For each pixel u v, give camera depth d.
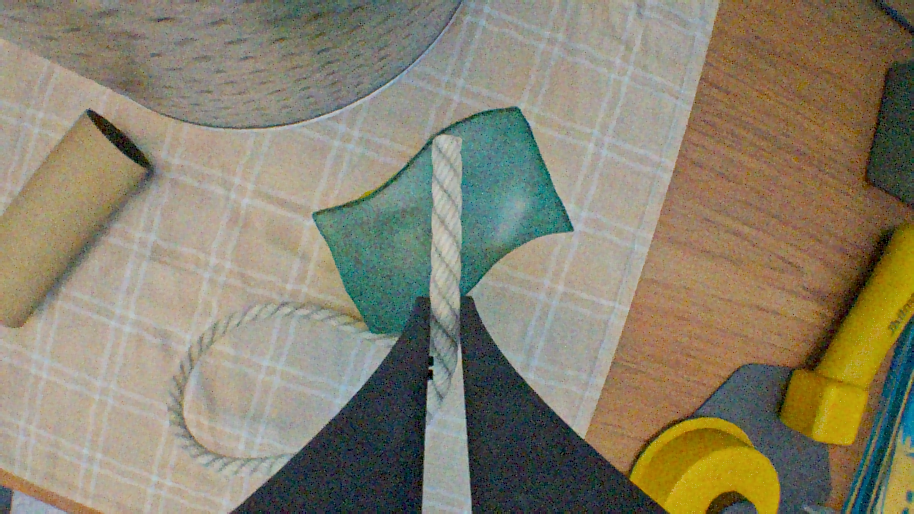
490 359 0.135
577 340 0.350
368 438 0.101
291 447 0.333
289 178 0.325
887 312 0.335
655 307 0.355
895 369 0.375
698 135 0.353
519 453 0.096
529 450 0.097
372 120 0.329
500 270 0.342
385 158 0.331
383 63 0.269
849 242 0.371
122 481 0.322
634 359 0.356
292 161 0.325
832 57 0.362
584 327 0.350
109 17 0.121
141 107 0.307
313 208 0.328
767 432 0.368
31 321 0.311
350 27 0.188
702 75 0.351
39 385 0.313
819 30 0.360
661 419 0.360
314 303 0.331
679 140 0.351
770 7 0.355
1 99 0.301
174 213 0.319
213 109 0.253
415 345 0.143
